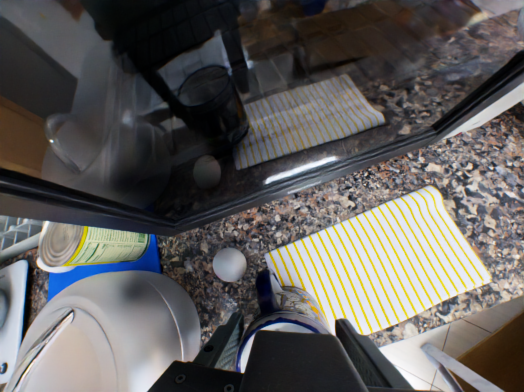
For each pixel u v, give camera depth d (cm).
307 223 21.8
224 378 5.6
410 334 16.2
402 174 21.2
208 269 22.5
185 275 22.8
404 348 79.1
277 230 22.3
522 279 15.4
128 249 21.1
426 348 74.9
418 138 17.0
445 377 70.1
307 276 19.8
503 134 19.9
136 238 22.2
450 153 20.7
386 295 17.5
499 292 15.5
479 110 13.7
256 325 11.4
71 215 9.7
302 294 16.8
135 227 15.1
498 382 57.4
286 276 20.2
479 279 16.0
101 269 25.1
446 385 71.0
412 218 19.2
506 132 19.9
